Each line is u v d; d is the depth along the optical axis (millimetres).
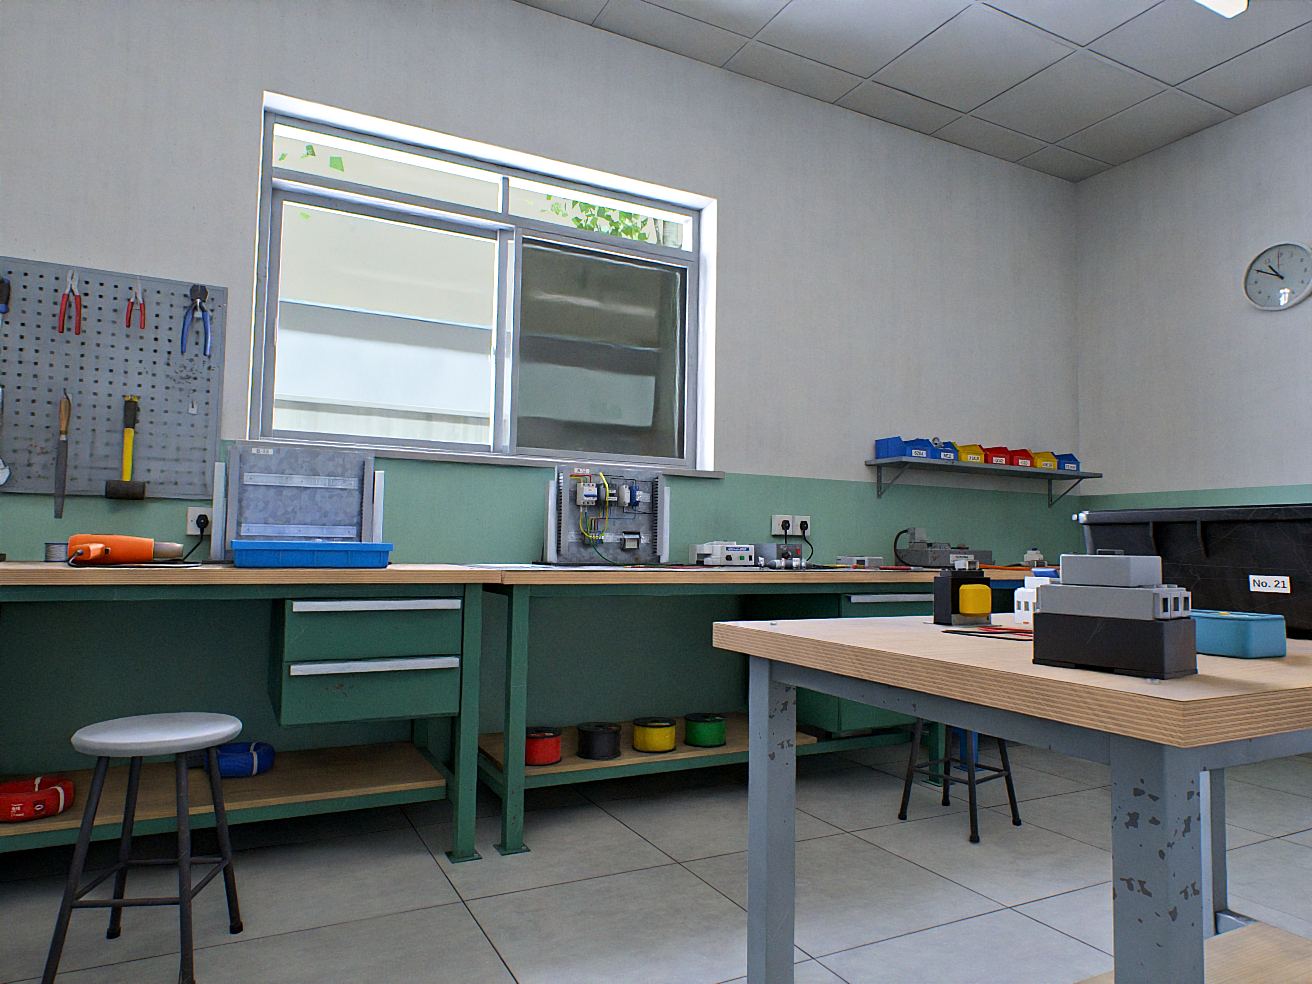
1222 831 1687
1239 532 1211
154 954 1764
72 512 2554
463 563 3096
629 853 2391
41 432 2512
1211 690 702
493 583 2618
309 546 2225
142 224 2675
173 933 1860
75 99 2608
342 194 3099
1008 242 4538
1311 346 3732
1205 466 4113
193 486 2689
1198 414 4154
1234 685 732
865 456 4006
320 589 2191
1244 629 924
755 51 3601
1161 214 4364
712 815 2744
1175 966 692
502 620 3154
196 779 2395
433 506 3056
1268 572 1180
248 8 2849
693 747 2881
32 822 2011
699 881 2200
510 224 3363
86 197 2609
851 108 4053
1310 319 3740
